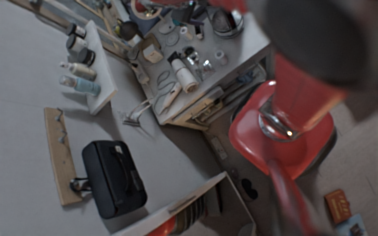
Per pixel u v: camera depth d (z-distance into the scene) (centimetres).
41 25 59.7
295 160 54.3
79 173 42.7
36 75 46.8
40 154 36.3
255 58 80.7
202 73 82.3
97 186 40.4
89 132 54.0
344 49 6.2
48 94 47.6
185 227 46.0
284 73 17.2
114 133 63.9
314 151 52.0
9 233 21.7
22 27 49.7
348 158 102.8
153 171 69.8
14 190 27.0
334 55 7.1
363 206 91.4
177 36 94.4
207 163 126.2
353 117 104.0
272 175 32.0
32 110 40.3
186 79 80.0
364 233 85.7
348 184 100.1
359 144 99.8
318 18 6.1
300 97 18.3
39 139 38.1
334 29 5.8
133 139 71.5
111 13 168.2
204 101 88.7
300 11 6.7
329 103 14.5
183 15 45.6
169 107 91.8
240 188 138.2
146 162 69.6
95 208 40.5
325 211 105.1
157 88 92.4
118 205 37.7
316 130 52.2
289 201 15.1
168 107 92.1
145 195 46.7
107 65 58.8
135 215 49.3
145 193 47.2
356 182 97.3
